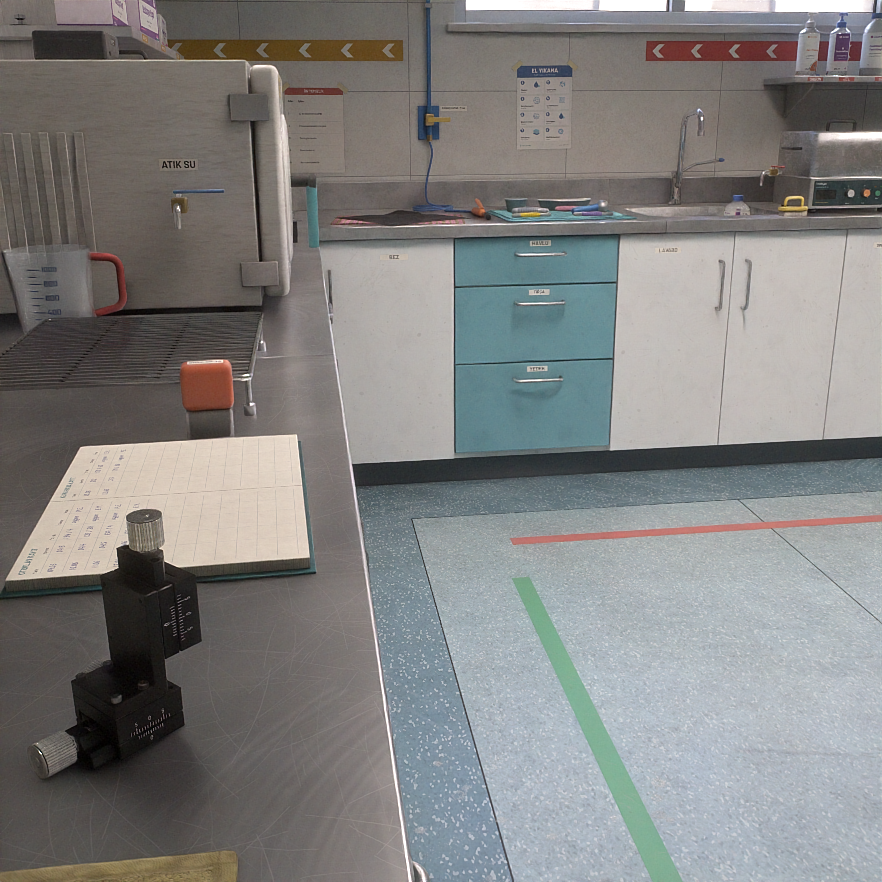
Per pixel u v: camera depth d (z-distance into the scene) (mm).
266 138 1553
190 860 428
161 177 1546
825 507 3206
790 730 2037
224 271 1603
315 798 472
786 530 3029
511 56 3610
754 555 2857
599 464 3523
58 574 685
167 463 908
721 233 3262
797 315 3388
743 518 3123
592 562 2820
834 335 3431
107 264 1574
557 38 3613
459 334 3246
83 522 775
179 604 511
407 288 3176
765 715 2089
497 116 3668
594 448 3458
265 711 543
